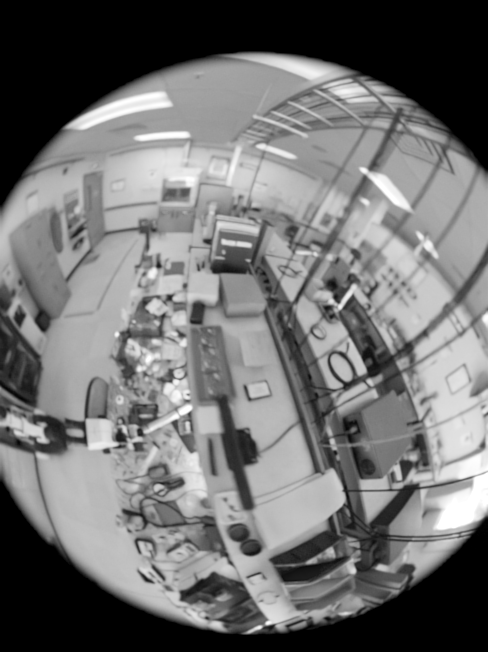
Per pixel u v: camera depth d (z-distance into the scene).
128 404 0.791
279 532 0.232
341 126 0.223
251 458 0.253
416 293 1.937
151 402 0.854
